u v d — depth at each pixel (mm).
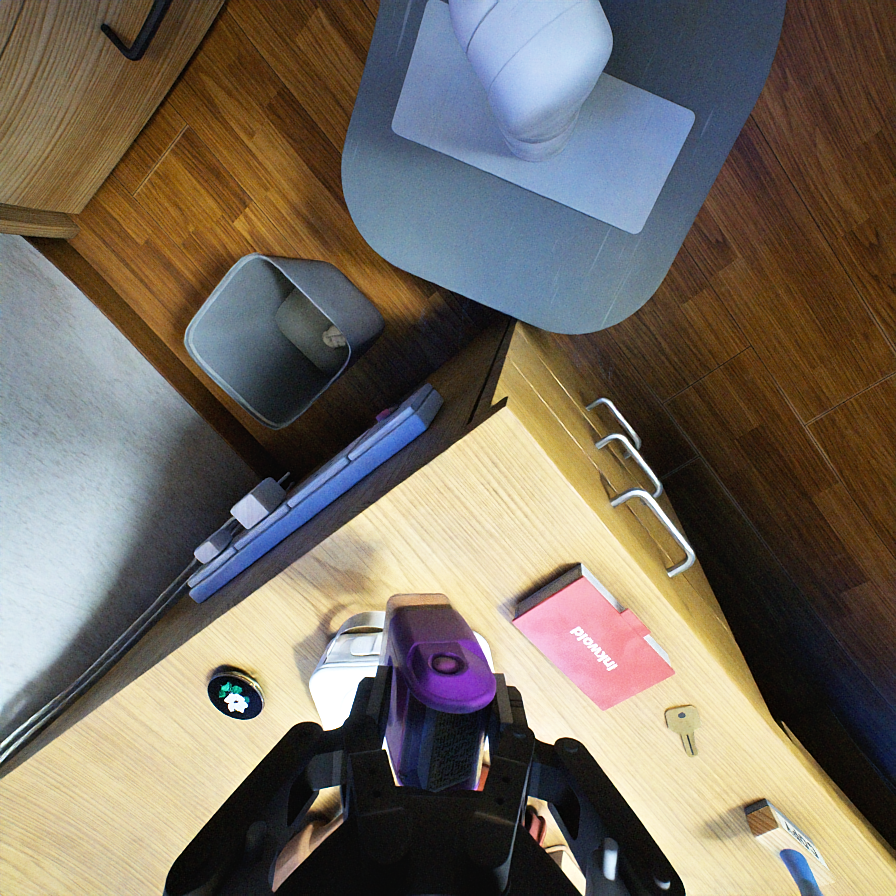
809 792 382
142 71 872
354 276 1040
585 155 641
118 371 1005
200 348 872
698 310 977
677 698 369
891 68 826
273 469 1188
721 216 916
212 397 1167
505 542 342
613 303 708
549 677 378
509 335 637
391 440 464
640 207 653
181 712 447
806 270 928
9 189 902
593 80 379
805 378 994
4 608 660
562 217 678
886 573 1114
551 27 329
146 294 1113
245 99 950
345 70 912
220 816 146
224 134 977
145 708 452
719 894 431
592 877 146
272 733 441
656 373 1029
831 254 913
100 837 514
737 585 1173
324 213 1005
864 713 1248
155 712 452
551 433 462
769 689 1263
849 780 1123
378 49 638
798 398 1009
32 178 907
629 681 347
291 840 468
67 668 668
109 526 812
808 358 980
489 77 364
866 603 1146
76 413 881
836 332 957
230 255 1059
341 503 455
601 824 156
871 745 1276
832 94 838
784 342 976
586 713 385
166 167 1013
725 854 416
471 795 163
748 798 393
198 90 956
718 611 622
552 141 527
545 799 184
